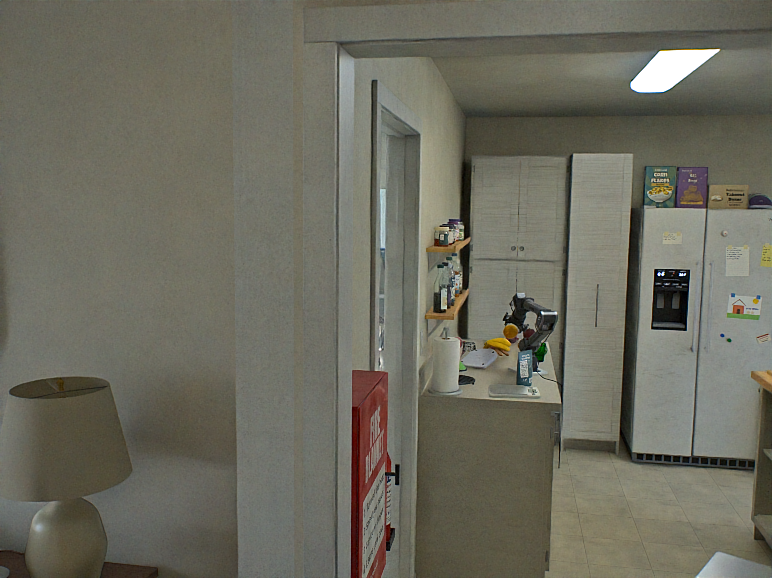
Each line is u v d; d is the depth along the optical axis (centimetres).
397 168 304.5
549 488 322.4
